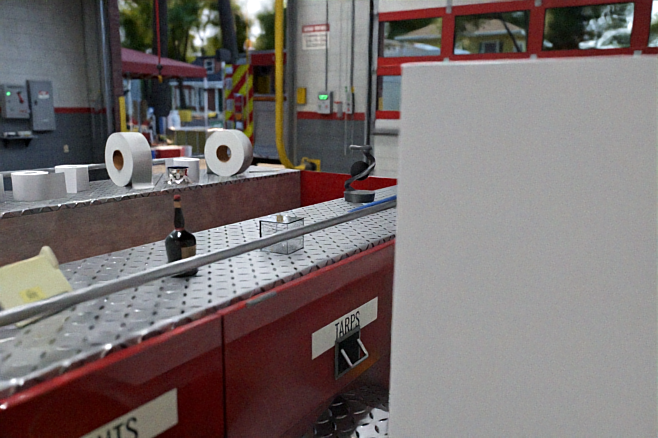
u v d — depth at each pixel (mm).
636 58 605
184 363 899
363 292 1390
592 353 679
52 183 2029
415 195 774
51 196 2032
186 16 37993
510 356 736
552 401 715
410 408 833
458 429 795
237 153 2731
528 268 705
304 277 1182
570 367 696
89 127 9896
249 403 1053
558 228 677
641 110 611
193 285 1080
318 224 1288
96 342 814
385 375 1625
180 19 40598
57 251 1952
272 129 10293
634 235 634
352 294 1344
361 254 1376
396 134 6659
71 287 975
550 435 723
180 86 43261
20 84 8806
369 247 1446
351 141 7072
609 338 665
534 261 699
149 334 865
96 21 9362
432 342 796
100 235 2089
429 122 746
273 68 10253
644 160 616
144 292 1035
